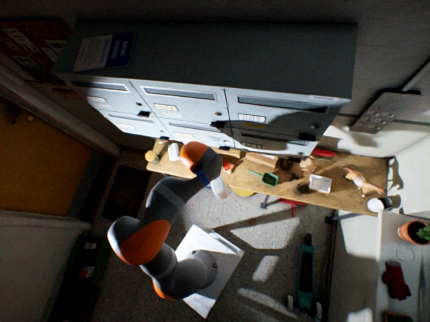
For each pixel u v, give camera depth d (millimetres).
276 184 1337
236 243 2026
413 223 947
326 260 1843
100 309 2073
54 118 1743
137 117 980
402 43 614
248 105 671
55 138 1955
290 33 626
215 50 659
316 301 1766
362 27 601
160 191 772
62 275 2123
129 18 773
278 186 1331
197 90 666
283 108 640
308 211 1992
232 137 931
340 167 1295
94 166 2472
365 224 1373
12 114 1597
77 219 2331
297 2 583
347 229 1620
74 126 1919
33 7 836
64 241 2069
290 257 1903
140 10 730
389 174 1219
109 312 2049
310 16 609
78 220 2325
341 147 1270
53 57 1105
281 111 659
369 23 587
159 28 738
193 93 690
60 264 2075
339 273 1603
